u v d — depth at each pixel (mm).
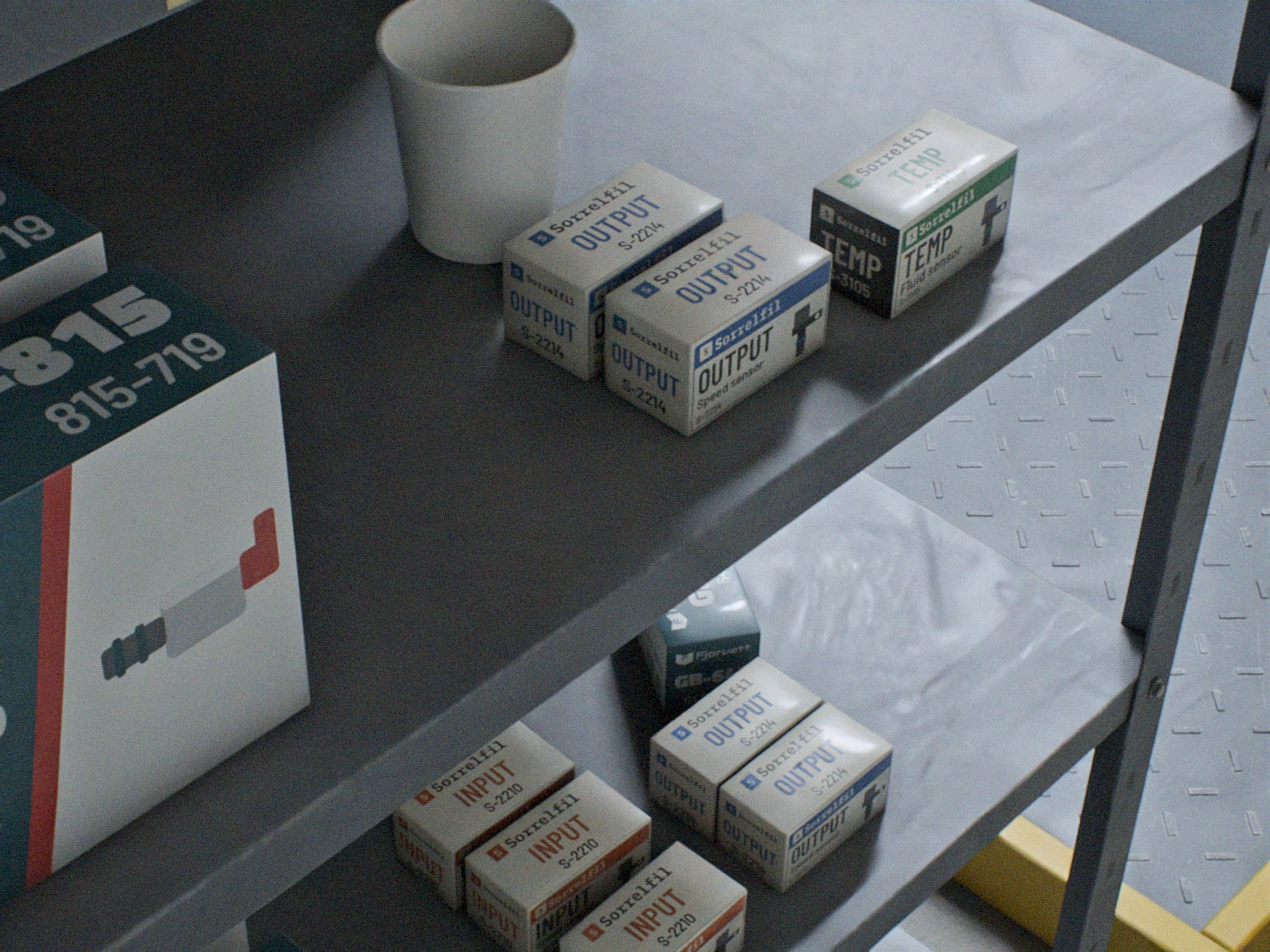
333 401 919
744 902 1125
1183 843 1745
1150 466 2065
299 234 1002
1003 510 2019
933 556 1363
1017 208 1026
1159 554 1279
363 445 899
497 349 945
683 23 1138
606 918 1106
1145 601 1304
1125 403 2130
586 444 902
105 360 694
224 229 1003
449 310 964
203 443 696
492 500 877
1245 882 1719
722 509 876
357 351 942
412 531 864
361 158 1046
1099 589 1948
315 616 830
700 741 1191
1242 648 1899
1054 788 1784
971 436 2092
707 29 1134
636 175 959
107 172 1034
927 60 1116
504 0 981
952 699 1278
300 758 780
